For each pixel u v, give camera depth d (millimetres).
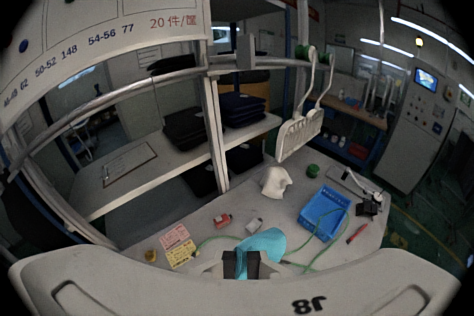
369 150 1683
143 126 1723
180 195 903
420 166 831
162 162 608
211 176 945
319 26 2856
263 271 76
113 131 3459
